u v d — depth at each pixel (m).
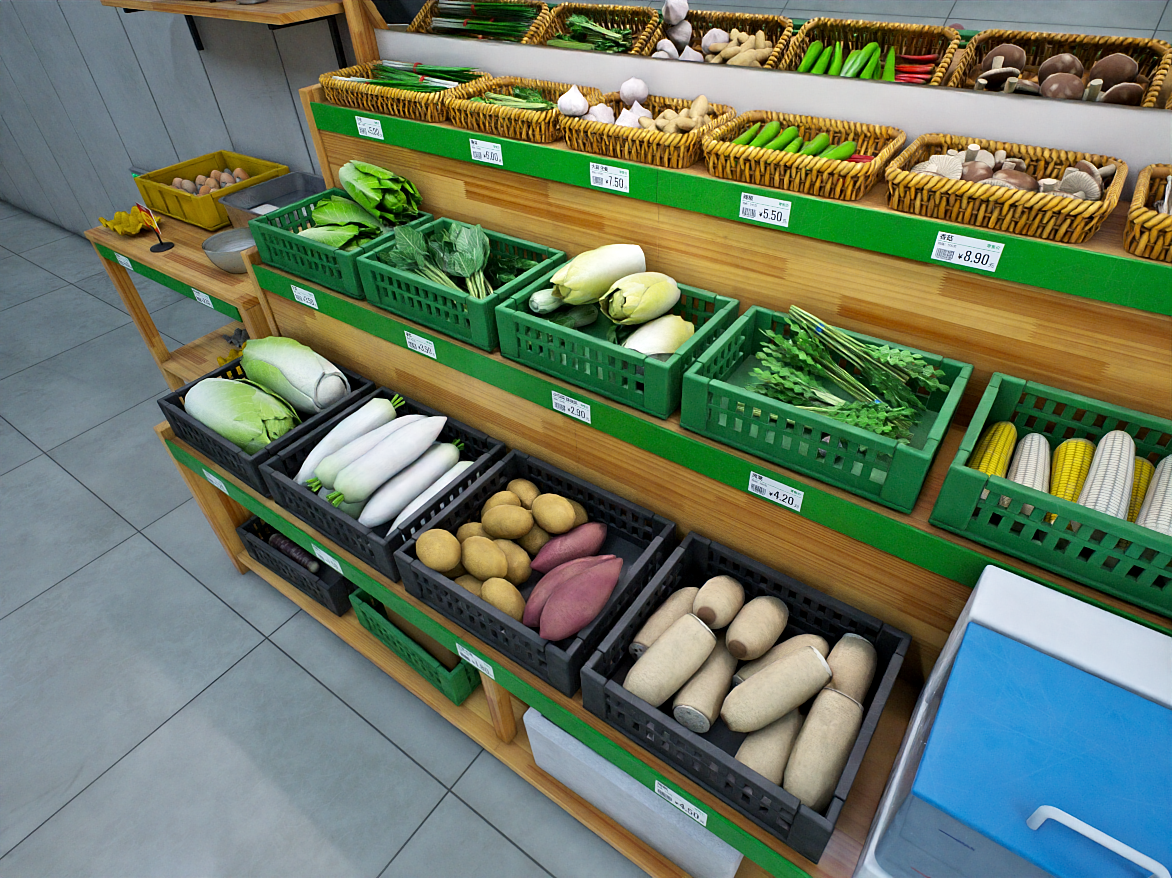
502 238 1.297
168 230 1.912
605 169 1.095
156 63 2.166
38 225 3.649
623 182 1.089
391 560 1.092
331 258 1.304
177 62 2.092
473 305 1.113
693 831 1.017
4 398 2.399
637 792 1.063
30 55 2.683
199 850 1.246
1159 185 0.857
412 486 1.188
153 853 1.245
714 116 1.150
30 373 2.518
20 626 1.645
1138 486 0.782
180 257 1.769
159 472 2.059
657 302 1.038
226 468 1.353
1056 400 0.862
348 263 1.272
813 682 0.840
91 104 2.601
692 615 0.920
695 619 0.912
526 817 1.266
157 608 1.669
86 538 1.861
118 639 1.605
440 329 1.210
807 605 0.989
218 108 2.100
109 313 2.851
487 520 1.096
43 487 2.029
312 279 1.384
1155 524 0.702
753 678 0.854
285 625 1.616
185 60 2.060
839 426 0.826
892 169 0.873
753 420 0.899
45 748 1.407
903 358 0.916
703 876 1.083
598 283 1.076
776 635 0.941
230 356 2.103
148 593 1.706
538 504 1.114
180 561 1.783
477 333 1.149
